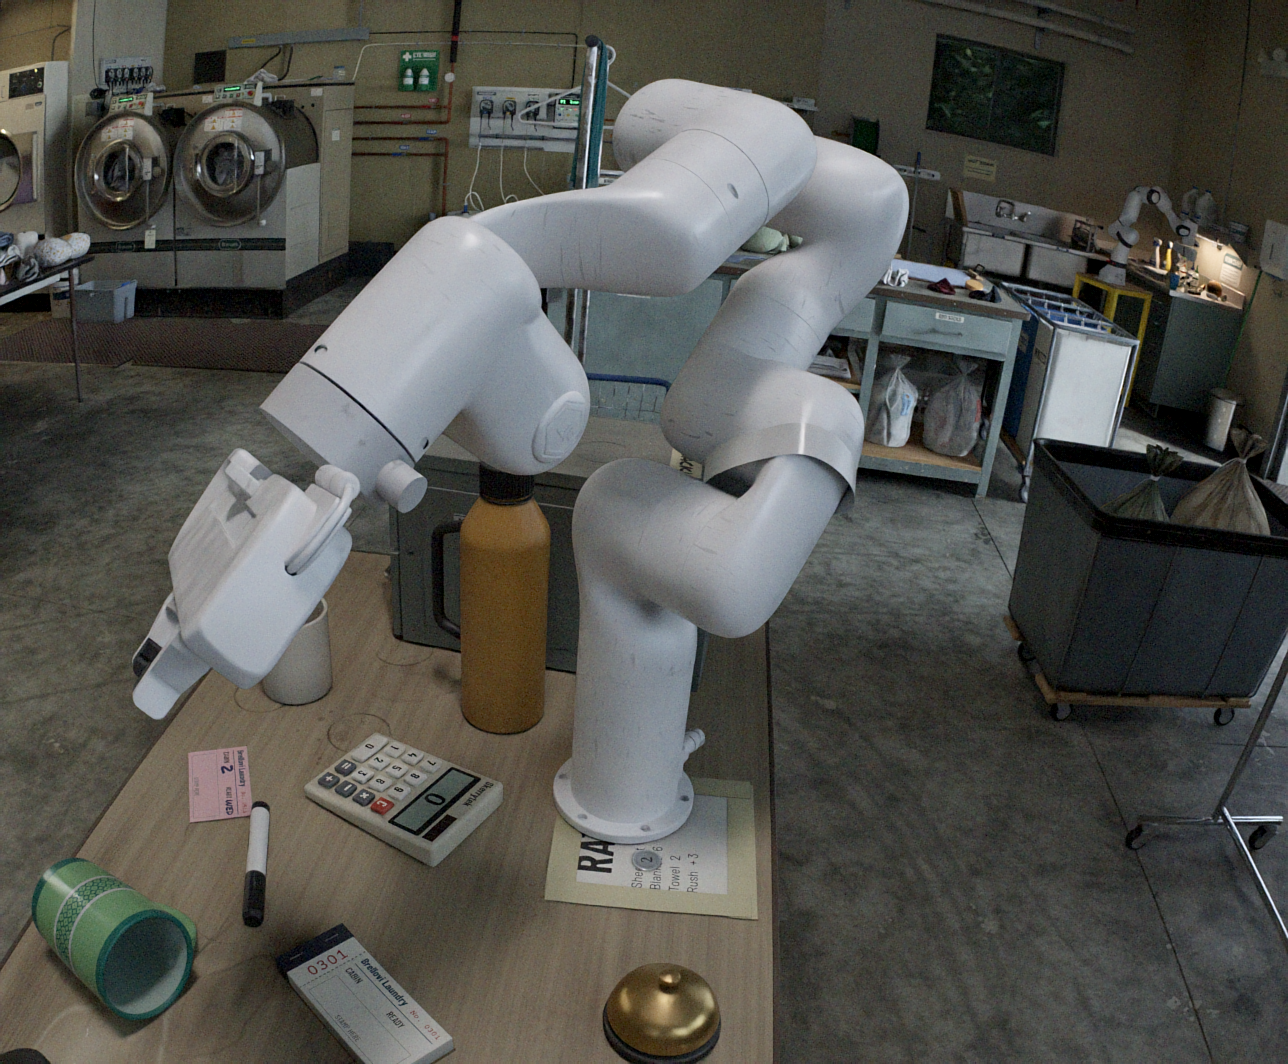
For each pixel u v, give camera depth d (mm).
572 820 812
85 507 3247
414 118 6792
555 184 6991
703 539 651
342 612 1089
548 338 468
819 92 6519
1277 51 4480
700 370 711
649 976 627
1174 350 5577
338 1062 572
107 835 719
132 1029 553
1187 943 1841
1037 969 1794
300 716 910
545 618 899
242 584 329
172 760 821
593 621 738
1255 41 4867
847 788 2311
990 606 3218
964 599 3246
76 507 3240
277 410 398
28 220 5656
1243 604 2345
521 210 540
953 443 4062
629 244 555
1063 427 3896
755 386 679
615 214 541
